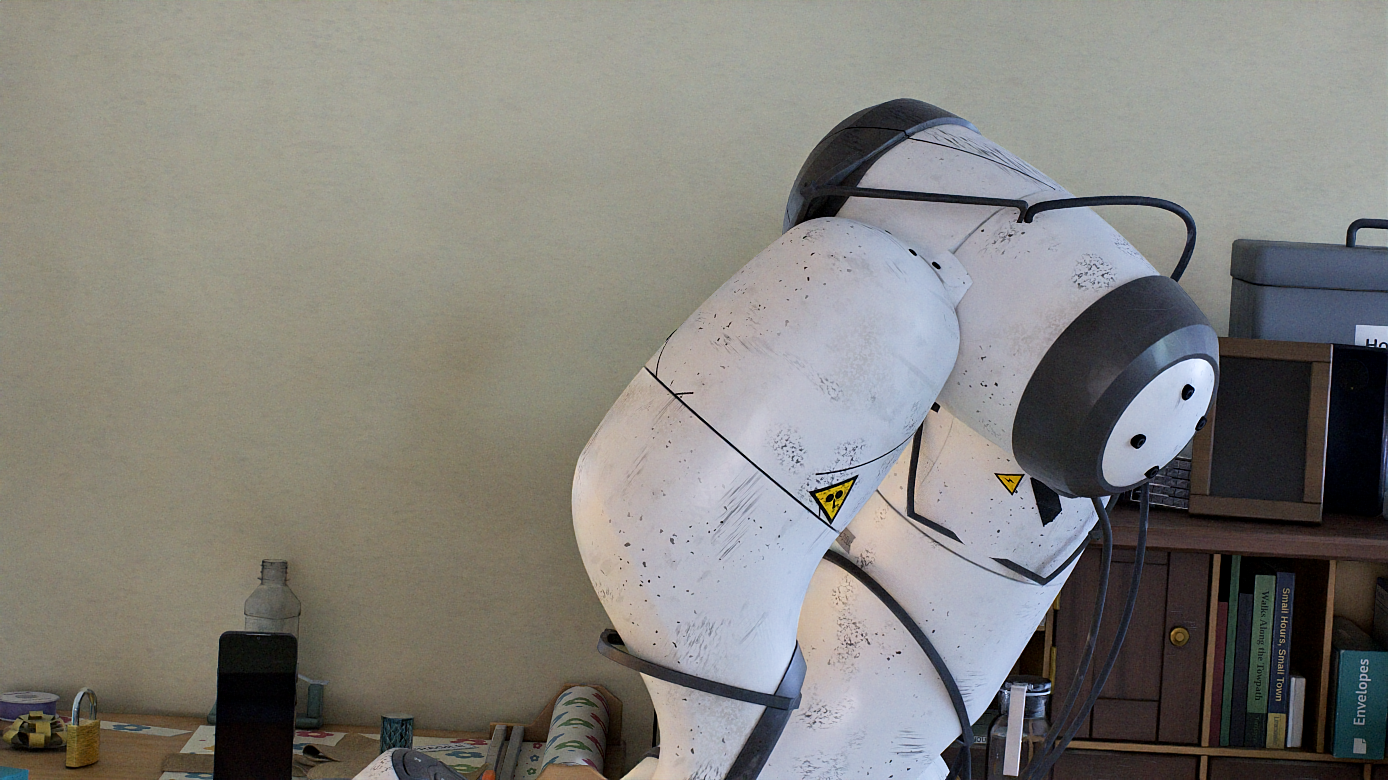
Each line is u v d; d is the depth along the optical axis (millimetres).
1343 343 3653
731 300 1495
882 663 1661
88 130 3904
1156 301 1520
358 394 3928
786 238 1506
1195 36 3897
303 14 3894
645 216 3912
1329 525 3507
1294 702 3700
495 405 3929
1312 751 3692
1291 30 3897
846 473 1484
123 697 3955
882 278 1479
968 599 1650
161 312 3921
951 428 1631
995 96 3902
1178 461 3557
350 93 3901
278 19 3894
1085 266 1528
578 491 1505
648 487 1475
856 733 1666
